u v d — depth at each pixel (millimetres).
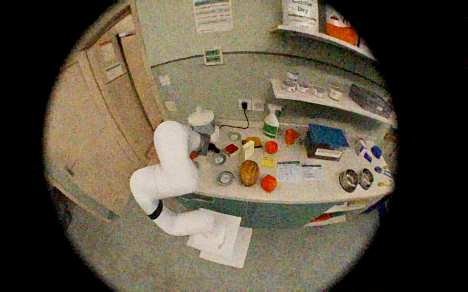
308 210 675
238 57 653
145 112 2033
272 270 864
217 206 837
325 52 464
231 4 418
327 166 645
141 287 722
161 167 258
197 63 723
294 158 731
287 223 925
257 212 795
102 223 1266
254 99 822
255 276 851
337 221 941
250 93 807
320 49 465
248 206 738
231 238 535
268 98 800
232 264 973
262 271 879
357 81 476
